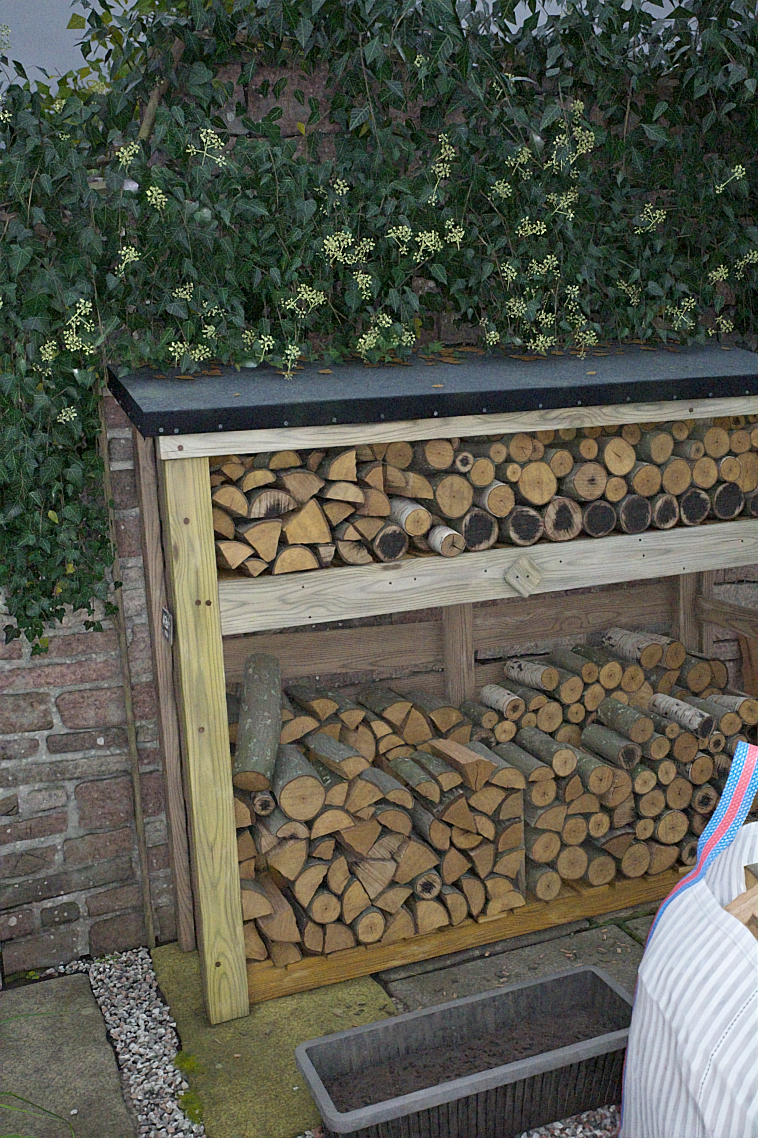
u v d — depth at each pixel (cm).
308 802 296.7
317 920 305.7
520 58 336.7
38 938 333.6
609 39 313.6
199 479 274.5
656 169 343.2
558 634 376.6
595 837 338.1
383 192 304.6
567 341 334.0
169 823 331.9
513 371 319.0
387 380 303.3
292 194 293.3
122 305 301.2
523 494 308.7
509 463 306.2
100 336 276.7
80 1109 268.7
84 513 306.8
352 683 359.9
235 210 295.3
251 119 313.1
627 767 336.7
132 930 343.4
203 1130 259.3
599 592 380.6
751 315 365.4
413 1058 261.9
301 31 287.0
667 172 336.5
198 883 292.8
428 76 293.9
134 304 292.2
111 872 337.9
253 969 307.8
